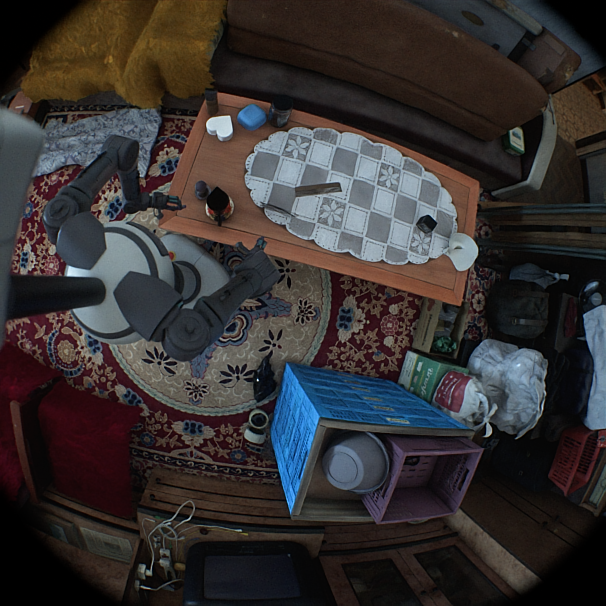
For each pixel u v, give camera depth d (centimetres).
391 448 96.5
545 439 169.2
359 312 179.8
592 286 157.4
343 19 92.1
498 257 186.8
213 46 110.0
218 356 165.4
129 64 102.9
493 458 201.2
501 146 156.6
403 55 104.1
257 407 169.8
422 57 102.4
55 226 50.3
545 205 135.5
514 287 170.0
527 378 127.8
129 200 84.8
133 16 89.5
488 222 197.2
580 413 141.5
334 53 111.7
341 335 178.1
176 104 147.8
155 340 57.7
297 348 173.5
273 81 130.4
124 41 98.4
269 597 87.5
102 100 137.0
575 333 165.6
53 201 50.4
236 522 126.0
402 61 107.5
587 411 135.8
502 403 139.4
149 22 98.1
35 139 12.3
